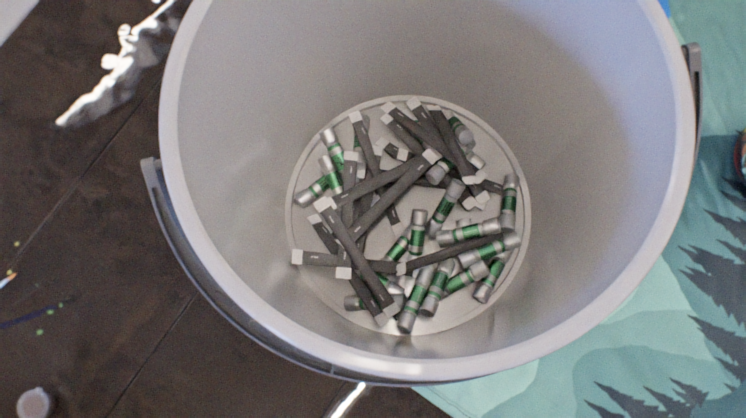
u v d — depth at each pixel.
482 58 0.513
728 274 0.565
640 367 0.548
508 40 0.477
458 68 0.540
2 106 0.614
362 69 0.543
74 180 0.596
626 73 0.388
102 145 0.603
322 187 0.571
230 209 0.409
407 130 0.566
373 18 0.484
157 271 0.575
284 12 0.428
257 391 0.550
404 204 0.578
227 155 0.424
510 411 0.541
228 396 0.549
